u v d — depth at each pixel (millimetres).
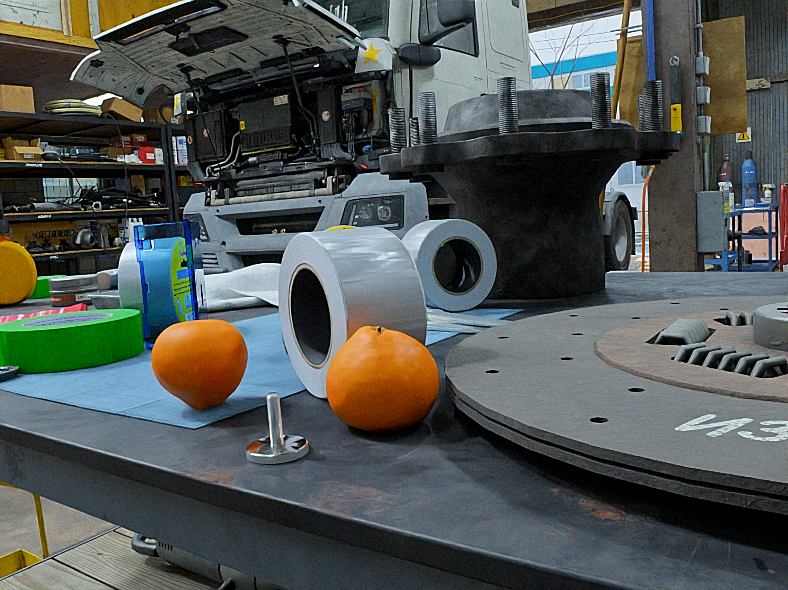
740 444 229
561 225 816
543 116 785
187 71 5182
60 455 367
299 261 422
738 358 329
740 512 230
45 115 6573
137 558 1508
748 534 214
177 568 1454
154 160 7644
